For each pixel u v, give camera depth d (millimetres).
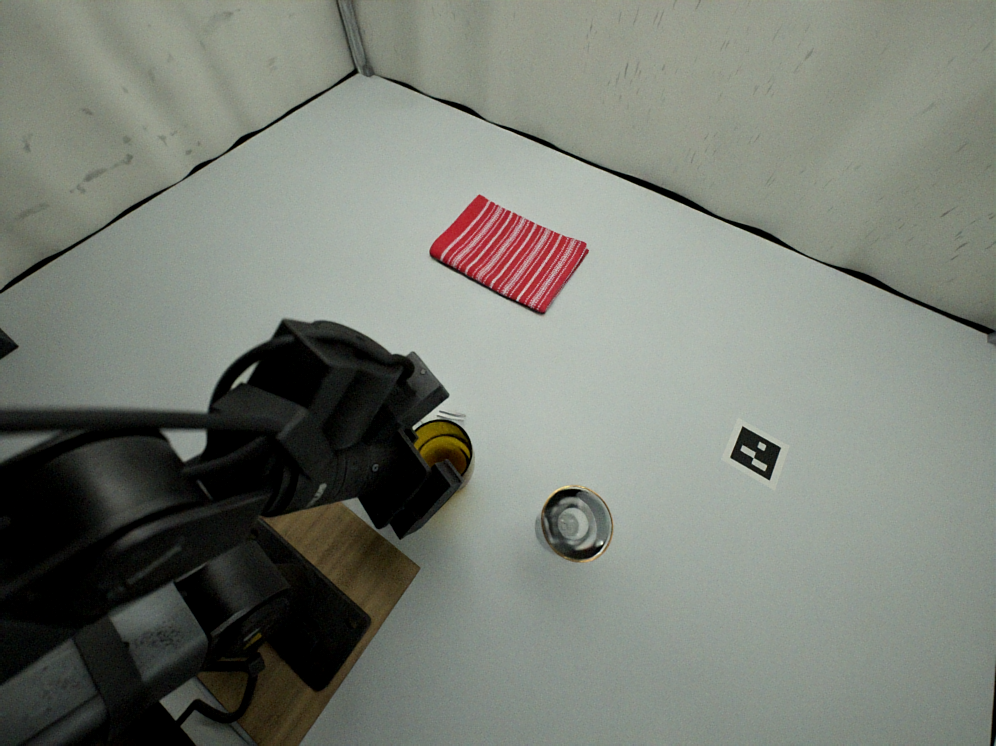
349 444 227
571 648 391
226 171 725
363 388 206
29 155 544
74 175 597
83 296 586
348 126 795
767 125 549
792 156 563
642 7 530
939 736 362
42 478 141
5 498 146
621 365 544
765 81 518
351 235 652
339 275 612
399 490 294
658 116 630
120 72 582
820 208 589
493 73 724
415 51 785
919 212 527
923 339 571
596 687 377
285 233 652
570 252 621
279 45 739
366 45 842
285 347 187
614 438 494
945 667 387
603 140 705
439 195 701
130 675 217
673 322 579
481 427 499
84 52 536
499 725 363
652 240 656
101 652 218
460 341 558
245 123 765
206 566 282
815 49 465
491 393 521
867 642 396
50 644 143
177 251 631
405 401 262
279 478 214
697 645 394
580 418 506
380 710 367
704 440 495
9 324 561
